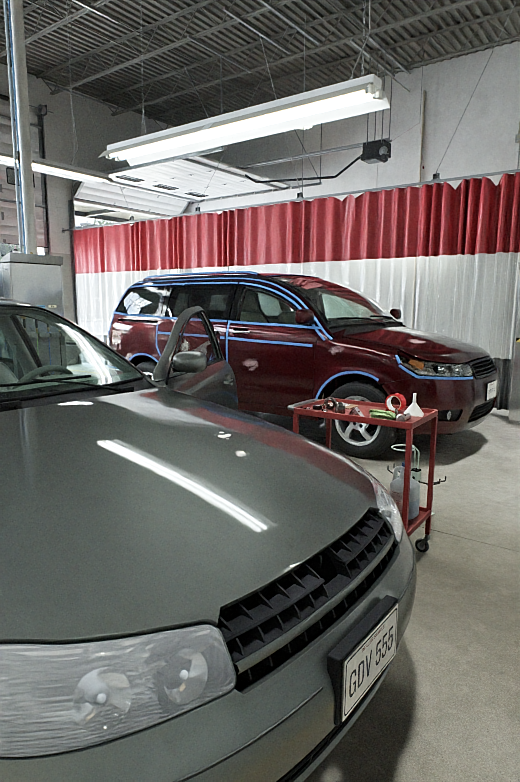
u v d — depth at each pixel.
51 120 11.491
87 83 11.479
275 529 1.424
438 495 3.963
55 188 11.726
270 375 5.336
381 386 4.837
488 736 1.746
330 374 4.928
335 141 11.906
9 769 0.899
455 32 9.335
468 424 4.806
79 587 1.115
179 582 1.170
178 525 1.361
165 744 0.968
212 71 10.679
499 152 9.987
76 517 1.336
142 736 0.954
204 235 9.517
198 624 1.093
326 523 1.514
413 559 1.800
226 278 5.852
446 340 5.160
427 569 2.850
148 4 8.447
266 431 2.221
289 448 2.045
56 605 1.064
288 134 12.587
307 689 1.170
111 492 1.466
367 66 10.594
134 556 1.225
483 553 3.038
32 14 8.824
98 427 1.920
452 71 10.290
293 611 1.241
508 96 9.781
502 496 3.949
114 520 1.343
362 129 11.501
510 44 9.657
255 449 1.946
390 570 1.582
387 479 4.322
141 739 0.953
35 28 8.529
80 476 1.532
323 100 3.216
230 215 9.113
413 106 10.807
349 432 4.947
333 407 3.002
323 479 1.804
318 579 1.331
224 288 5.828
